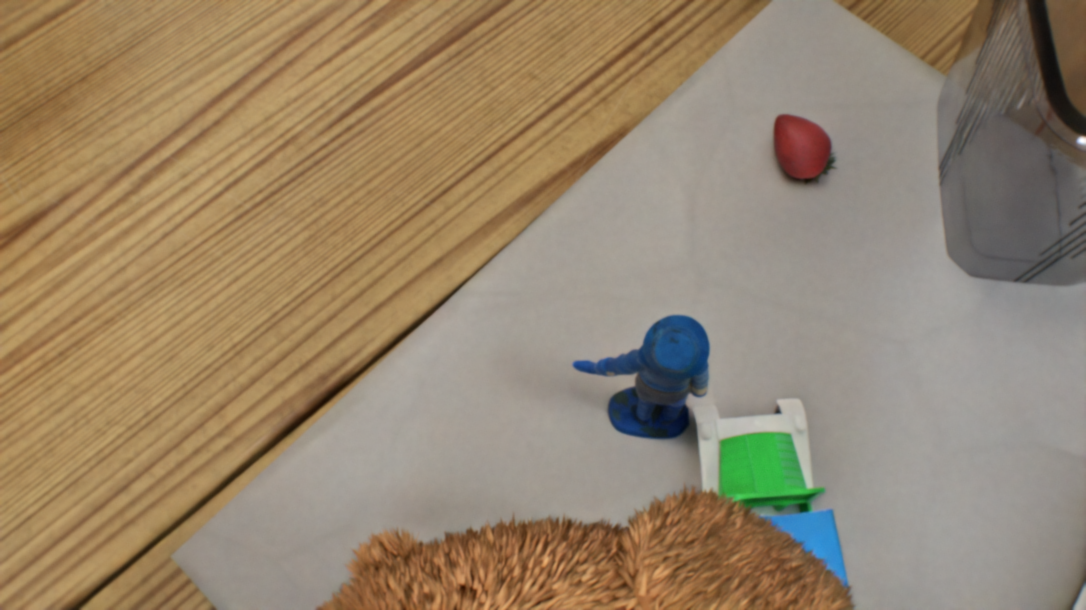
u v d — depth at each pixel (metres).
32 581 0.344
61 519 0.353
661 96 0.429
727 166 0.414
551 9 0.449
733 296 0.390
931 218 0.404
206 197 0.408
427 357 0.379
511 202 0.407
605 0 0.451
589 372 0.339
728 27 0.445
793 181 0.411
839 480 0.359
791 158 0.394
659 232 0.401
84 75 0.434
